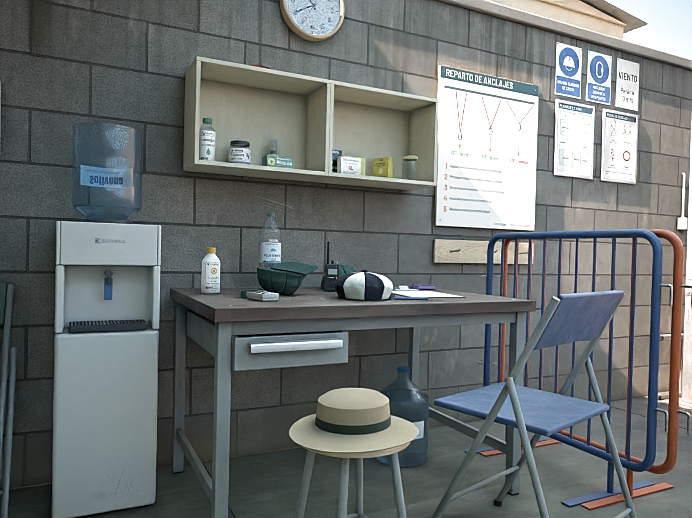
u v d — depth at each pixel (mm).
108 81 2151
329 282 2254
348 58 2613
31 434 2064
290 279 1949
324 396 1411
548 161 3207
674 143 3720
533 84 3139
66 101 2088
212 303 1662
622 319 3531
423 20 2796
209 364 2356
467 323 1980
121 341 1857
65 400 1786
